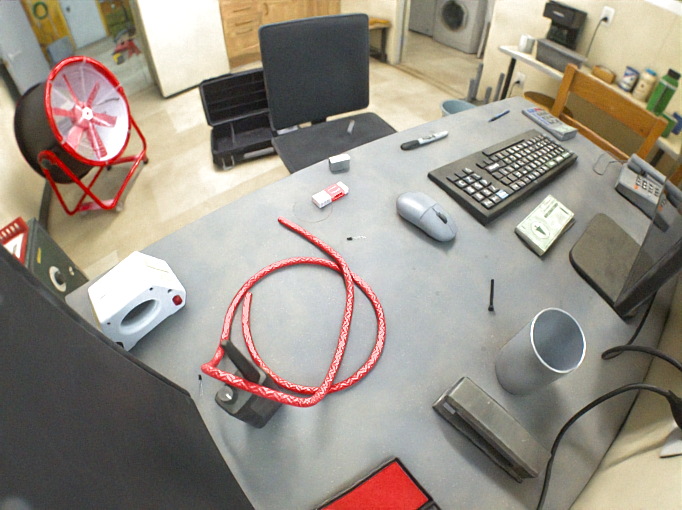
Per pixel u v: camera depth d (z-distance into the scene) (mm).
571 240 504
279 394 261
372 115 1276
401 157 631
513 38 1681
